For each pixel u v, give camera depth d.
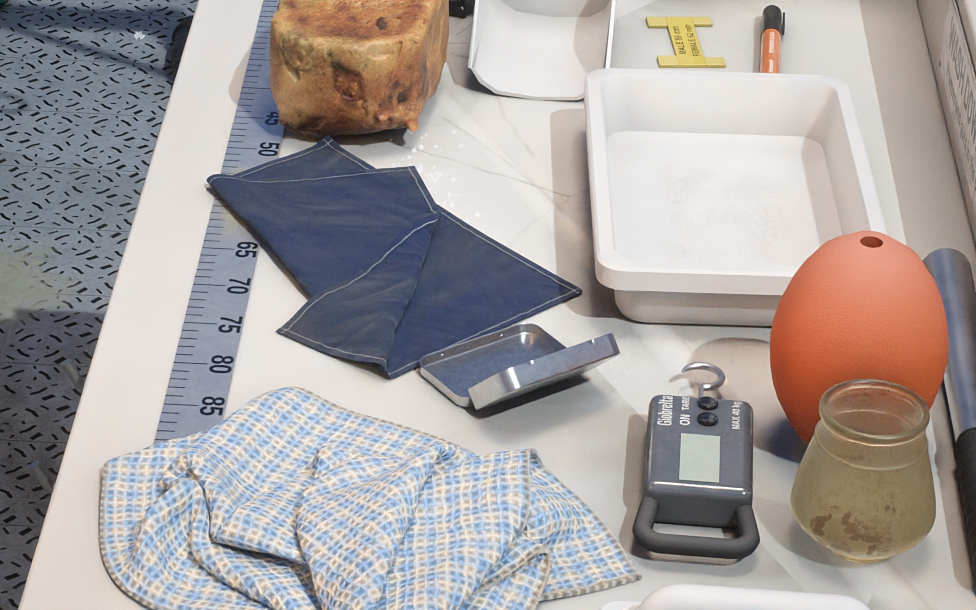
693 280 1.808
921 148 2.084
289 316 1.843
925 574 1.618
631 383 1.786
